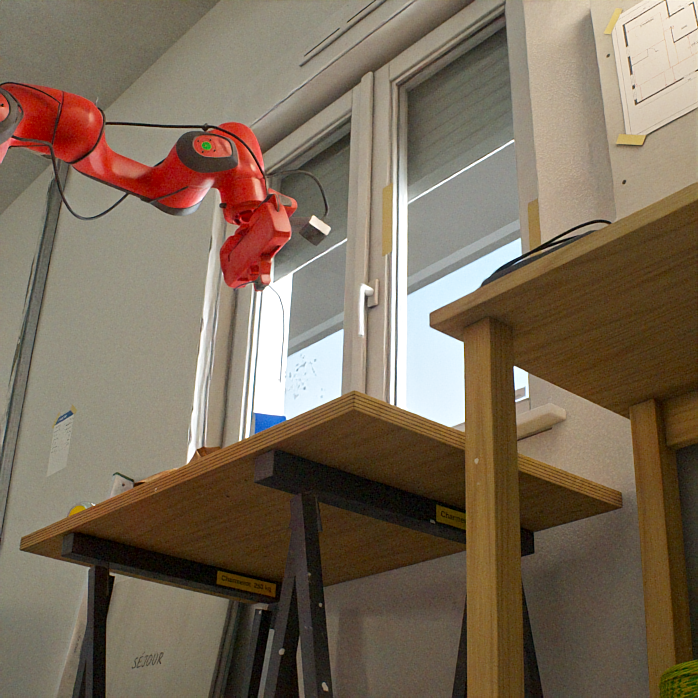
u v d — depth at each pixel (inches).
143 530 70.40
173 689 89.28
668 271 46.25
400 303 96.13
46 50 152.05
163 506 65.41
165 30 148.20
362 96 109.54
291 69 117.47
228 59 133.39
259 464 56.08
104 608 70.01
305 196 120.64
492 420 47.97
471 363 50.27
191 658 89.48
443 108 105.15
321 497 57.80
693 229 43.14
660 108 68.79
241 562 76.88
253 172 72.60
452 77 105.72
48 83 158.83
